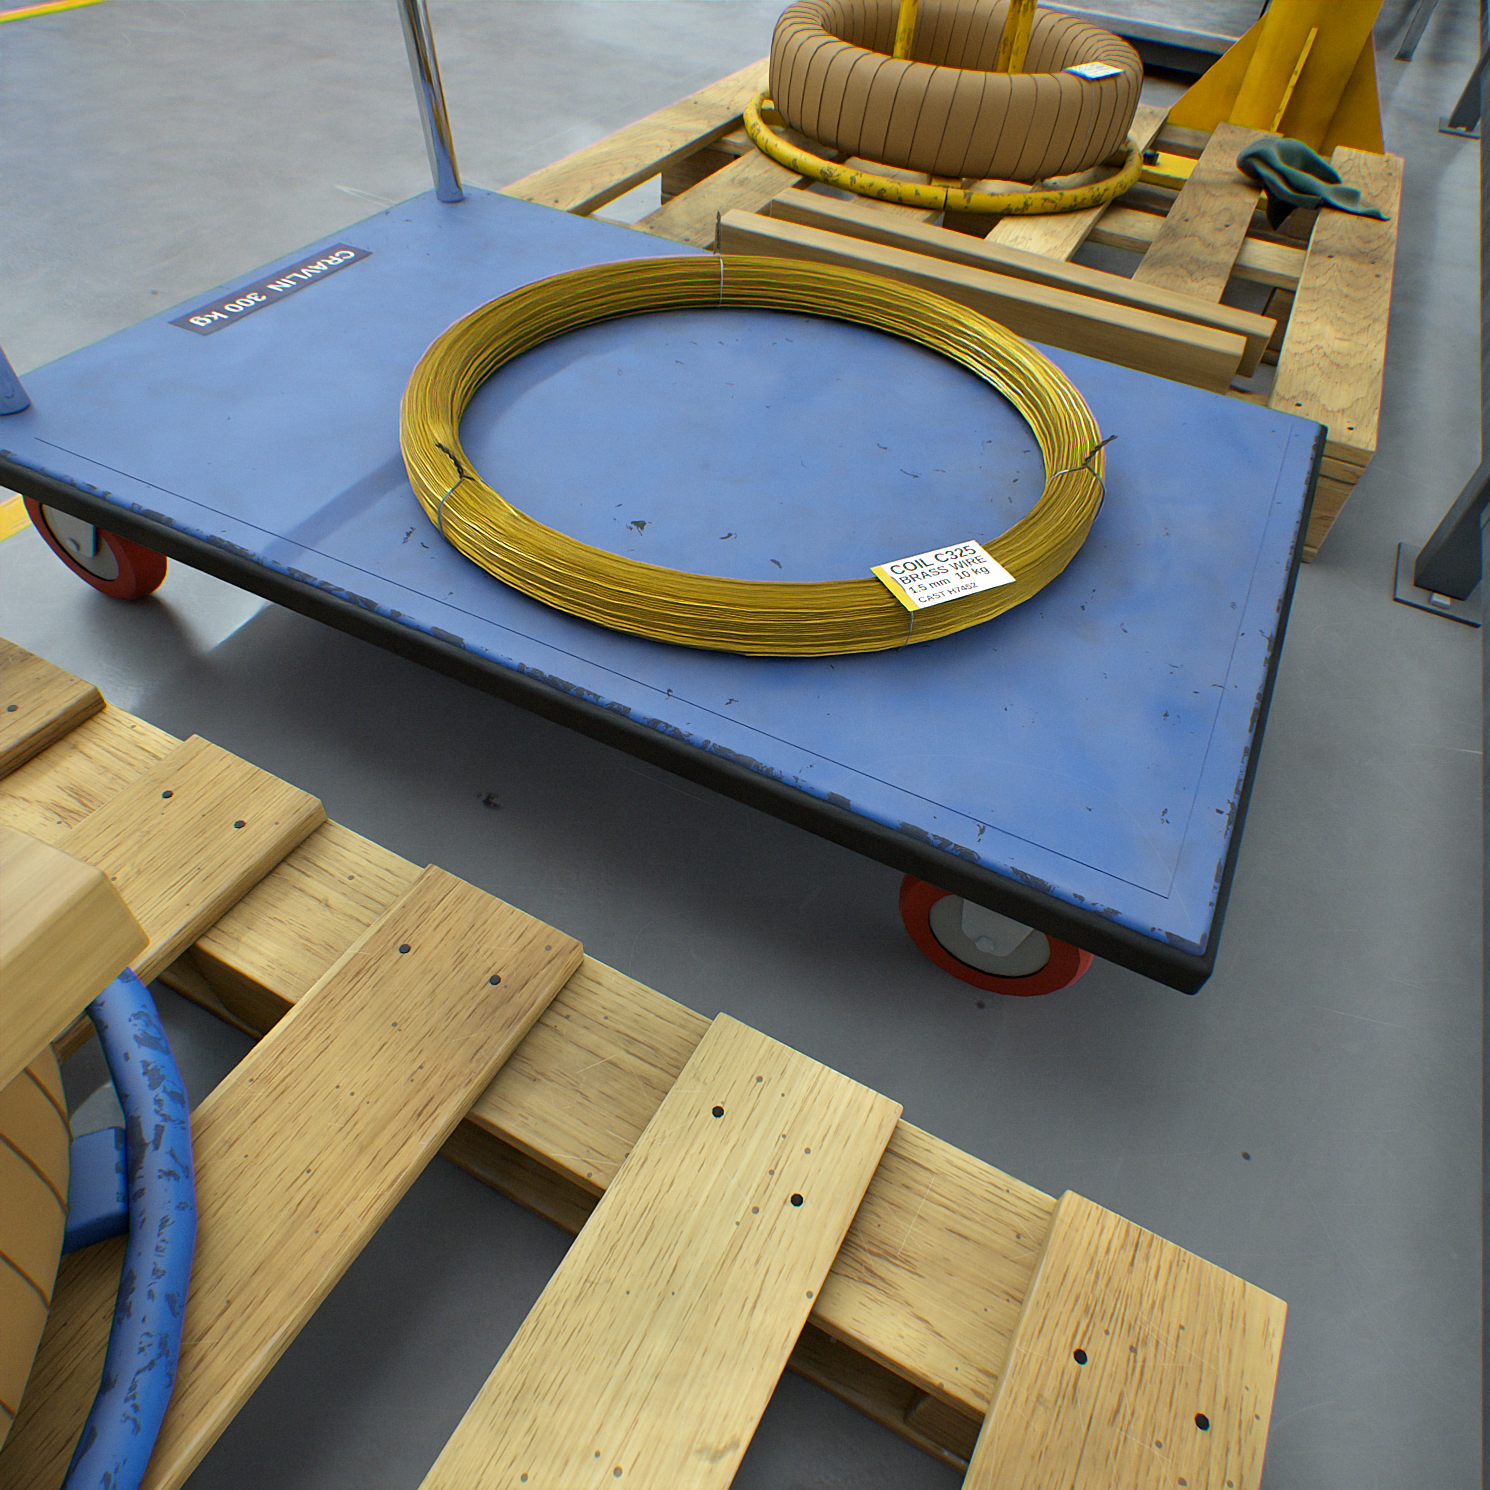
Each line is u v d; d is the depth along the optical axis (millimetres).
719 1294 425
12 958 310
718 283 883
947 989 678
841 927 705
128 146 1581
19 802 591
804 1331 519
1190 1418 406
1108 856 517
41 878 327
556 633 601
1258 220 1652
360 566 631
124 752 621
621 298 861
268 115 1716
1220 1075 649
